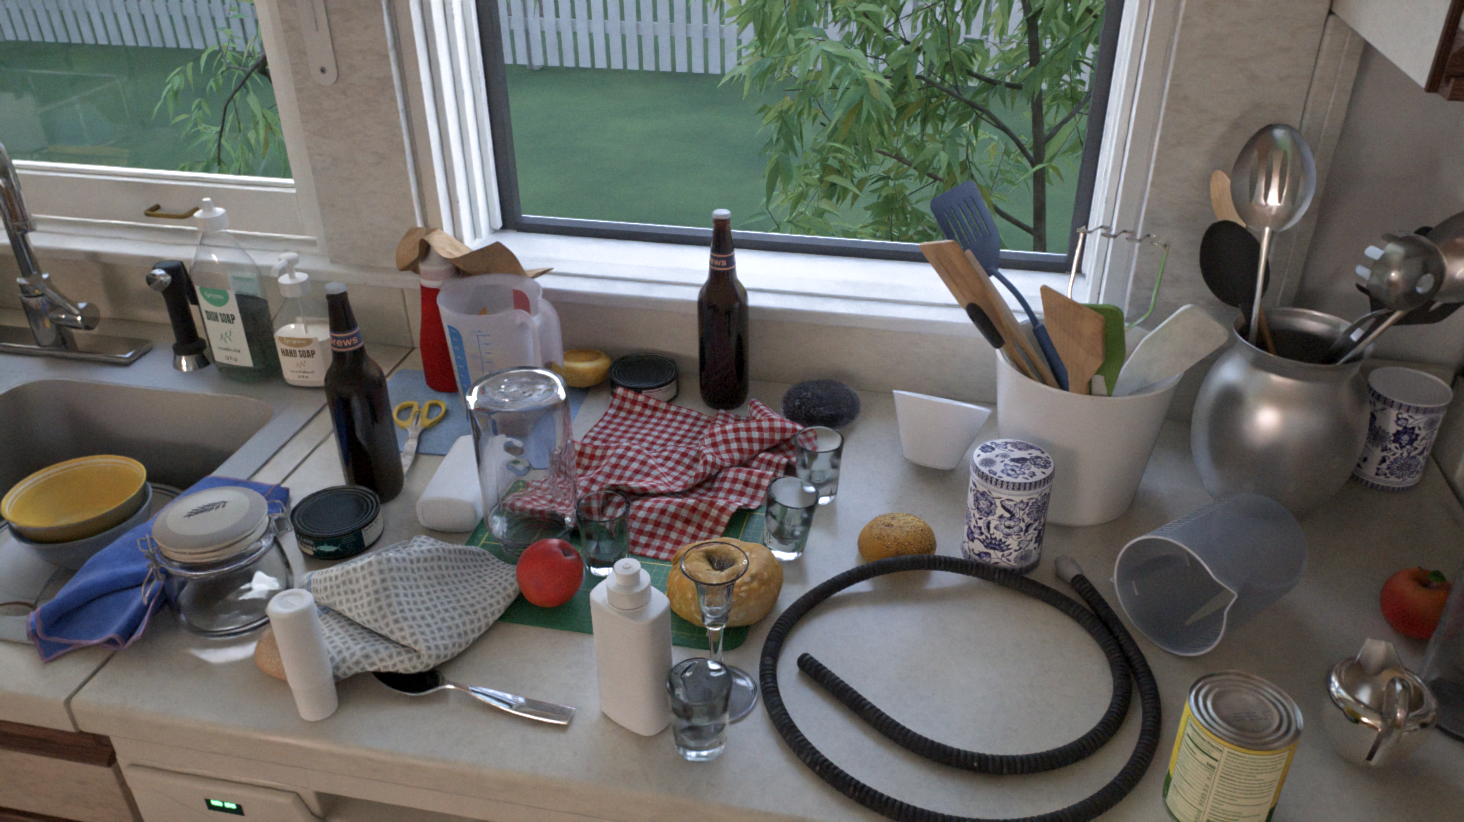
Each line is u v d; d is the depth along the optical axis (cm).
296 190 147.5
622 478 119.3
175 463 144.4
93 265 152.2
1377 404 115.7
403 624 95.2
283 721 91.8
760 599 98.9
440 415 131.8
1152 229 121.1
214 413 138.7
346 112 133.2
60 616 101.0
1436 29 82.1
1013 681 95.4
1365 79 111.2
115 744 98.8
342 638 95.0
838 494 119.2
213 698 94.1
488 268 129.8
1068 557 109.9
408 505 117.8
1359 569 108.2
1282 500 111.3
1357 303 122.5
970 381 134.5
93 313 144.8
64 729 95.8
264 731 91.1
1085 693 94.2
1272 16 108.4
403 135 133.4
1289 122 112.9
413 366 144.1
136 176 153.1
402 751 89.1
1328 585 106.1
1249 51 110.3
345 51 129.3
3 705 95.8
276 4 130.2
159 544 95.5
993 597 104.8
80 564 128.7
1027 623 101.7
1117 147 122.0
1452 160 113.3
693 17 813.5
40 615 98.6
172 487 144.2
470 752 89.0
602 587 87.5
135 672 96.8
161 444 143.2
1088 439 106.4
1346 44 107.3
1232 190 109.1
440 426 130.9
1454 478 120.9
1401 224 117.4
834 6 261.6
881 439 128.6
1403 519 115.1
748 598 98.4
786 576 107.6
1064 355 101.0
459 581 102.4
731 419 131.4
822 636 100.3
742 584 98.9
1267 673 96.2
